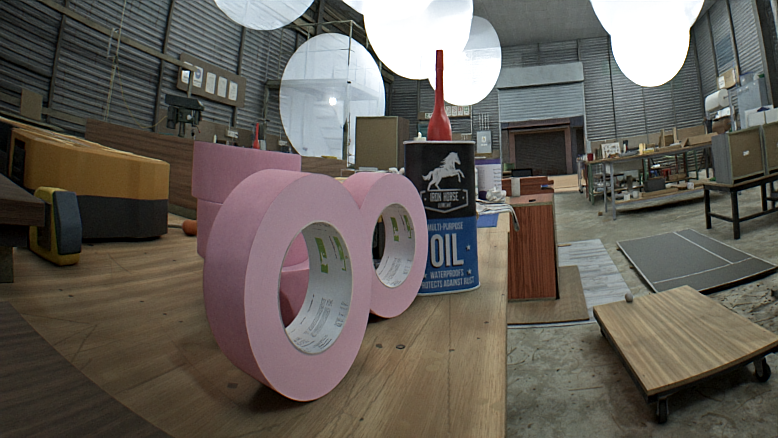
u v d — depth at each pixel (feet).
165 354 0.489
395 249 1.301
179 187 1.971
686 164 26.562
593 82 42.684
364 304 0.798
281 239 0.595
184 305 0.757
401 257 1.274
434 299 1.292
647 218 16.446
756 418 2.624
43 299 0.349
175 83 14.635
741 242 9.231
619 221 16.906
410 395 0.644
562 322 6.440
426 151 1.510
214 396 0.443
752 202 14.285
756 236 9.330
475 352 0.871
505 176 48.293
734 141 10.567
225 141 16.665
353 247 0.809
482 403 0.632
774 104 24.257
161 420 0.306
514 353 5.350
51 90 7.198
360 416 0.540
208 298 0.487
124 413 0.229
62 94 7.826
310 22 28.167
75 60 8.670
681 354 3.712
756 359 3.252
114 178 1.034
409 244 1.292
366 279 0.830
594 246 12.587
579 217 19.765
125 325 0.499
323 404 0.549
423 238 1.340
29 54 6.372
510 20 37.051
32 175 0.582
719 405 3.079
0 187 0.332
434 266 1.380
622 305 5.724
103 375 0.304
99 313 0.472
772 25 25.758
